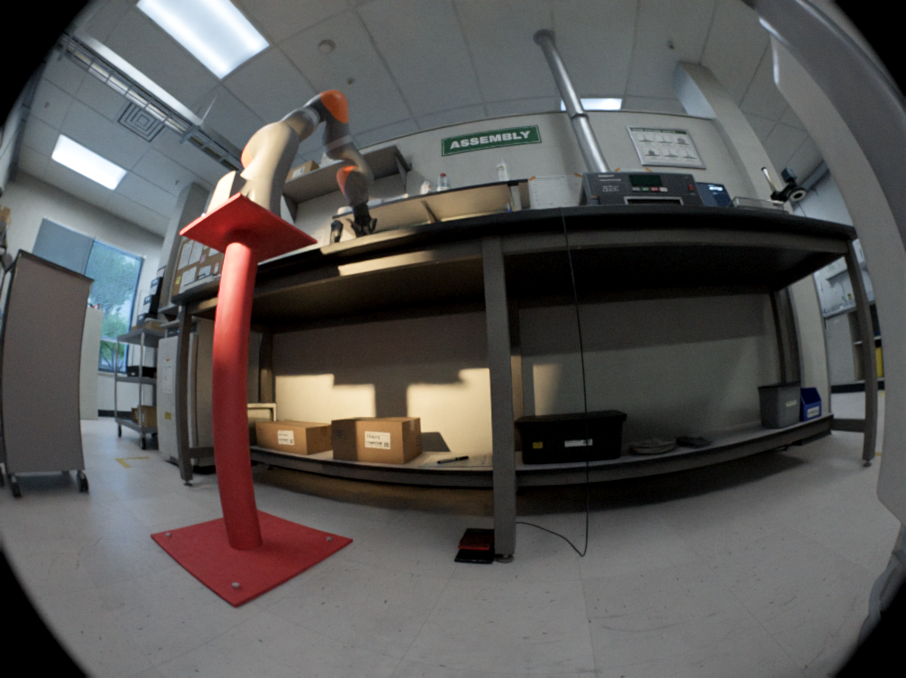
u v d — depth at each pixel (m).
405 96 2.076
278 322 1.665
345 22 1.274
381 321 1.558
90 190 1.698
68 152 0.985
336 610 0.457
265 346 1.707
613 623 0.376
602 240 0.772
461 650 0.363
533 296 1.404
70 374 0.564
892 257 0.086
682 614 0.332
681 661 0.217
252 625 0.336
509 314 1.404
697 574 0.438
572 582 0.555
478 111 2.295
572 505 1.070
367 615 0.456
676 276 1.129
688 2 0.831
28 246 0.987
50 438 0.406
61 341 0.524
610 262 1.021
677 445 0.981
